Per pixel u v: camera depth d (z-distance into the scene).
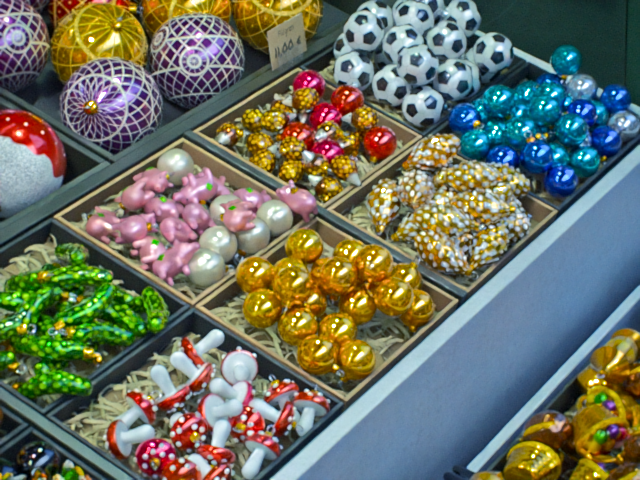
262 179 1.225
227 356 1.058
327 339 1.072
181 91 1.309
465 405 1.159
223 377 1.059
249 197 1.199
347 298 1.120
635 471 1.081
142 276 1.114
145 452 0.978
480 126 1.332
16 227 1.125
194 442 1.000
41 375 1.007
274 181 1.226
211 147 1.244
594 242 1.292
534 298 1.219
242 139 1.290
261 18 1.374
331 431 1.024
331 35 1.409
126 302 1.071
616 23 1.533
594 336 1.284
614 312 1.314
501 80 1.414
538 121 1.326
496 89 1.321
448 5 1.412
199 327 1.100
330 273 1.106
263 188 1.220
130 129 1.229
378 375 1.087
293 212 1.199
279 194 1.197
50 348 1.020
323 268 1.111
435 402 1.118
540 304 1.230
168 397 1.018
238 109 1.301
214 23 1.312
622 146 1.389
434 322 1.137
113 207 1.191
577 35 1.563
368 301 1.119
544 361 1.261
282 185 1.224
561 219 1.255
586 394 1.208
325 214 1.206
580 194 1.305
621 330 1.227
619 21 1.530
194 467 0.971
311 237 1.146
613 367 1.188
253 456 1.002
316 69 1.388
